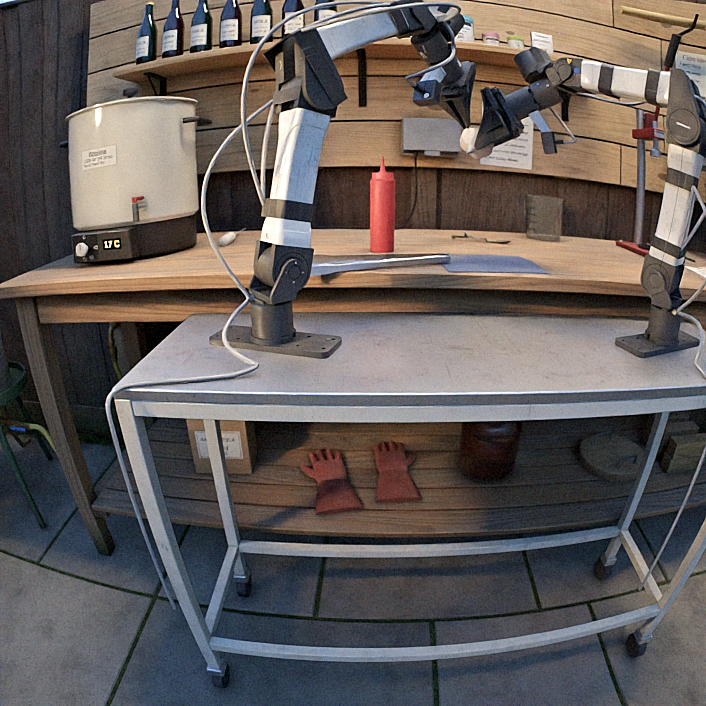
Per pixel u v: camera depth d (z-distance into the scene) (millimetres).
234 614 1078
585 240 1313
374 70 1271
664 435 1240
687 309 851
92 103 1327
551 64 716
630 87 585
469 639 986
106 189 933
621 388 548
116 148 903
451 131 1236
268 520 1140
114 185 933
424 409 564
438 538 1356
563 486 1218
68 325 1706
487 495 1212
